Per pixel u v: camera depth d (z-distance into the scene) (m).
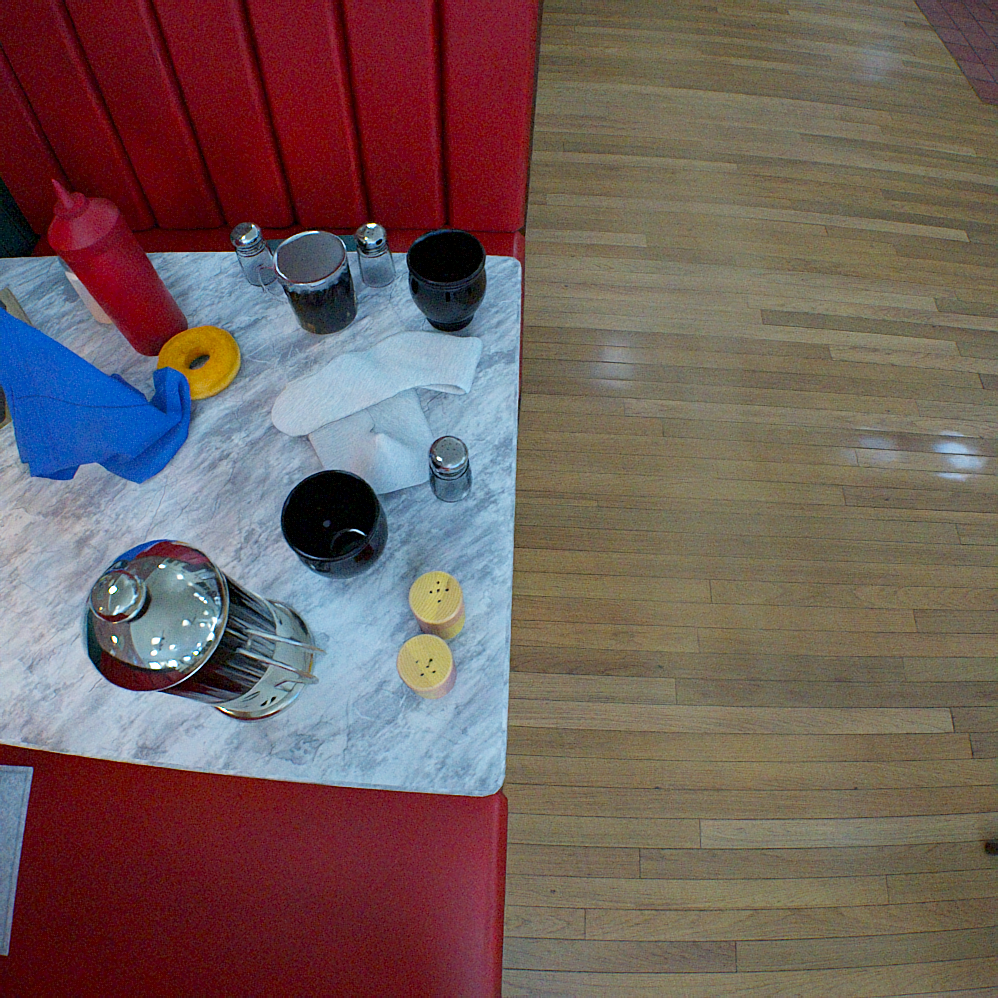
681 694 1.268
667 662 1.296
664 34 2.362
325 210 1.164
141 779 0.782
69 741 0.536
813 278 1.768
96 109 0.993
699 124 2.086
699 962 1.054
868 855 1.124
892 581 1.368
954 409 1.571
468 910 0.721
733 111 2.127
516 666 1.295
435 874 0.738
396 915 0.718
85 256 0.566
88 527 0.629
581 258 1.792
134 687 0.359
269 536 0.624
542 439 1.529
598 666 1.294
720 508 1.448
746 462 1.501
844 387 1.599
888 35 2.435
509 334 0.733
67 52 0.901
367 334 0.734
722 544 1.410
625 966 1.055
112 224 0.568
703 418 1.555
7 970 0.673
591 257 1.794
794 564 1.388
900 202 1.930
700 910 1.093
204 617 0.370
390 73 0.940
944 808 1.156
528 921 1.090
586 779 1.199
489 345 0.726
